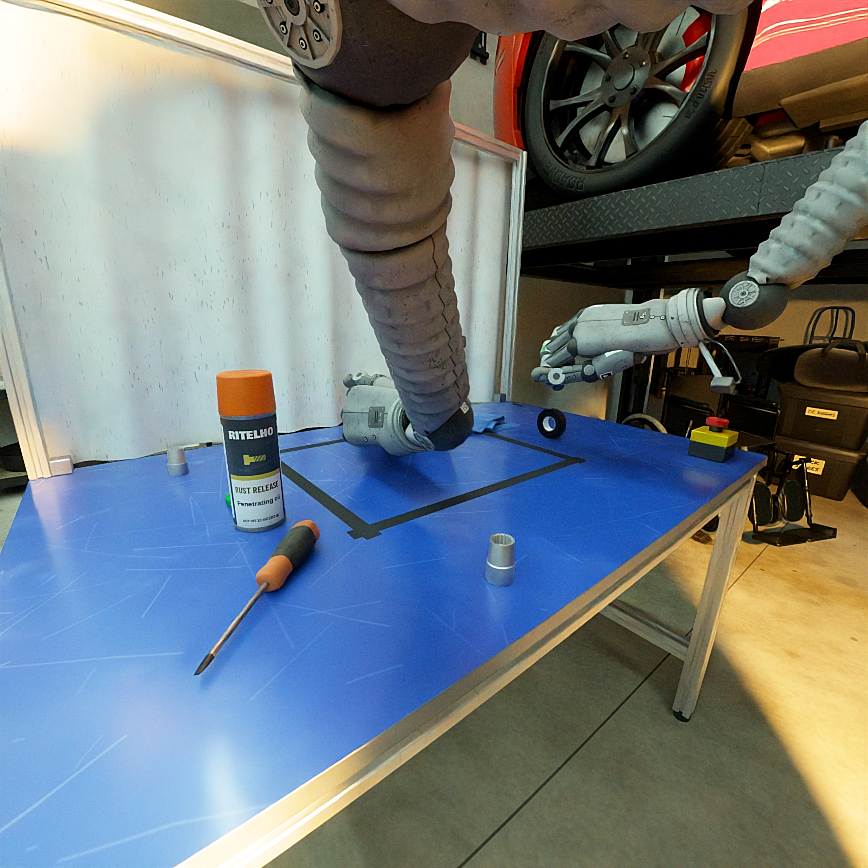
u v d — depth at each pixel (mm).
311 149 235
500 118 1496
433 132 232
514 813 835
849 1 745
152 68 673
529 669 1205
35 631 337
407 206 246
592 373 678
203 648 329
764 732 1001
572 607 402
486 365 1322
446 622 366
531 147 1373
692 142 1028
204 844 201
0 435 2482
